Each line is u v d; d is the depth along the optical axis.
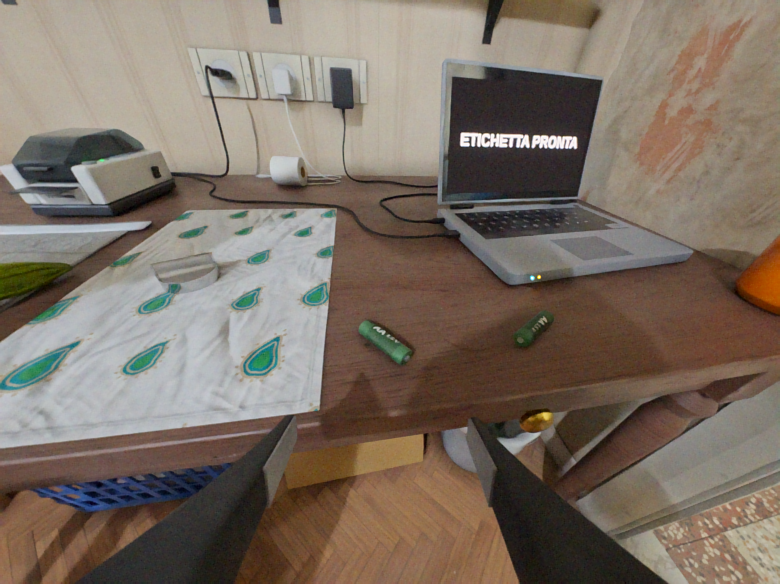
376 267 0.317
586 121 0.463
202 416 0.159
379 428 0.175
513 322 0.246
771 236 0.360
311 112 0.624
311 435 0.166
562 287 0.299
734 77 0.385
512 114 0.422
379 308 0.254
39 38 0.481
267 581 0.573
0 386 0.167
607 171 0.595
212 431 0.154
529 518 0.070
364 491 0.719
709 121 0.417
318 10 0.523
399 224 0.434
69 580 0.554
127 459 0.149
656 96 0.488
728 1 0.384
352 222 0.432
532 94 0.419
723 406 0.420
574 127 0.460
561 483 0.636
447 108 0.393
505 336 0.230
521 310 0.261
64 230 0.356
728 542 0.656
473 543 0.641
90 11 0.472
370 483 0.736
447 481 0.748
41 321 0.217
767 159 0.359
